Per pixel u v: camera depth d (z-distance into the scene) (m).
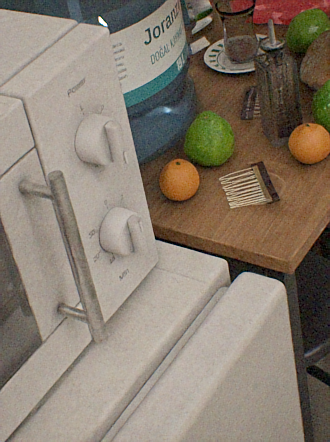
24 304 0.787
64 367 0.841
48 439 0.806
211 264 0.944
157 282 0.937
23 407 0.804
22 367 0.792
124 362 0.861
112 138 0.778
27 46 0.784
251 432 0.918
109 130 0.774
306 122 1.289
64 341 0.833
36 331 0.803
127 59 1.154
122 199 0.861
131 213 0.842
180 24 1.225
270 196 1.159
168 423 0.803
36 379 0.810
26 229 0.758
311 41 1.389
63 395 0.842
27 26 0.814
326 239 1.947
